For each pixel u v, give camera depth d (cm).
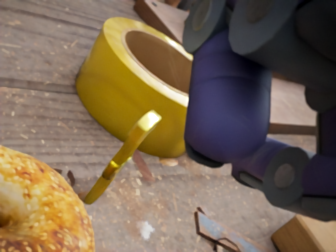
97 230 22.1
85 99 29.6
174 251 24.3
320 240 28.5
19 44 30.9
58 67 31.6
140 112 27.7
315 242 28.3
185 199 28.7
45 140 24.9
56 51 33.2
